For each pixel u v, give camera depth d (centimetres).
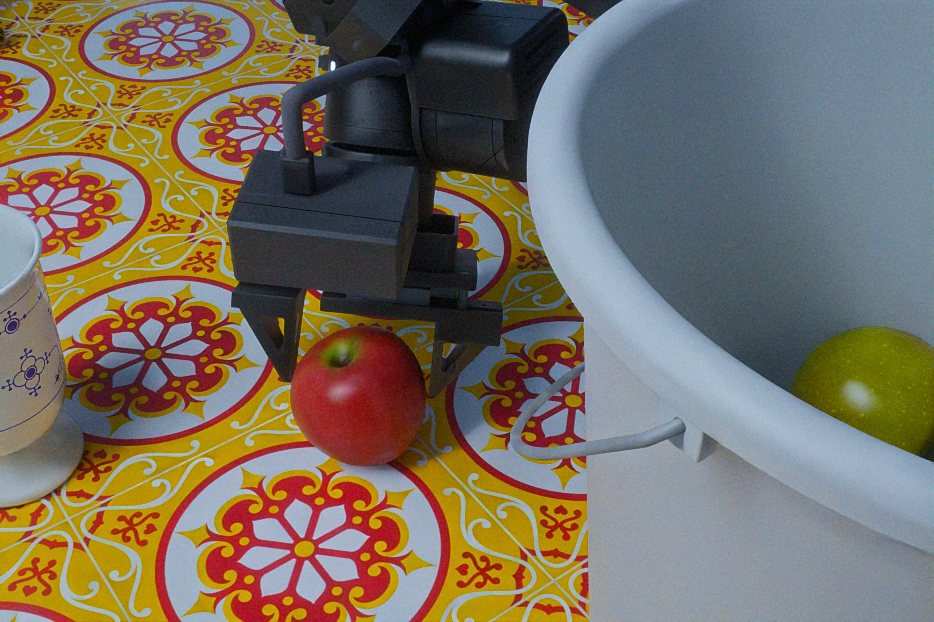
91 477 59.5
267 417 62.8
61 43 94.1
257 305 57.9
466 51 49.1
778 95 45.5
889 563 27.1
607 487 37.5
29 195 78.1
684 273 48.2
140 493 58.7
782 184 48.2
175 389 64.4
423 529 57.2
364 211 44.1
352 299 55.4
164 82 89.6
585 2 279.6
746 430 25.2
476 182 79.8
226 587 54.5
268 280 45.3
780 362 54.2
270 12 98.6
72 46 93.7
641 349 27.1
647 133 41.8
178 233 75.1
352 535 56.9
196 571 55.2
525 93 49.7
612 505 37.4
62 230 75.2
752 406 25.2
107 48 93.6
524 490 59.1
